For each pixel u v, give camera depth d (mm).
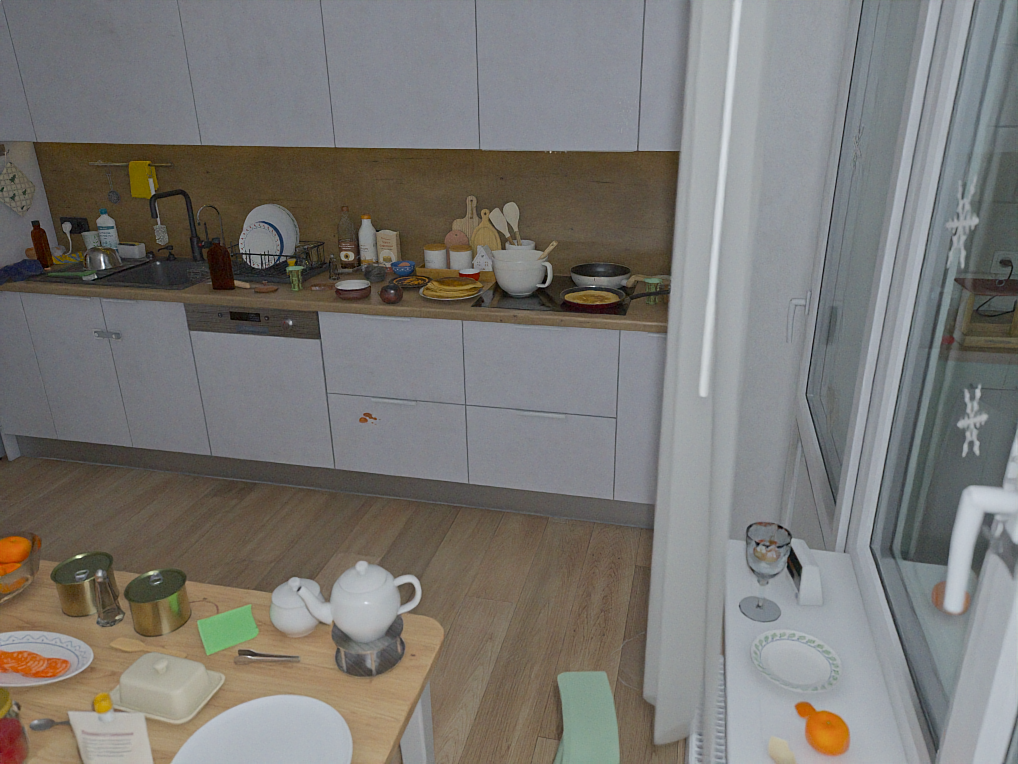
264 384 3255
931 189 1266
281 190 3535
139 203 3734
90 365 3435
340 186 3461
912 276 1322
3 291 3386
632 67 2727
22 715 1301
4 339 3494
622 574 2857
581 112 2821
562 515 3213
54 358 3468
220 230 3685
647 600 2718
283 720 1264
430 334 2987
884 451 1442
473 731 2194
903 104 1370
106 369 3423
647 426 2915
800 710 1209
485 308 2922
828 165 2168
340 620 1323
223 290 3203
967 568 780
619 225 3233
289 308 3067
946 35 1222
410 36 2866
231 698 1324
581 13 2702
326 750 1207
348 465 3308
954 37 1190
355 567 1372
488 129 2922
